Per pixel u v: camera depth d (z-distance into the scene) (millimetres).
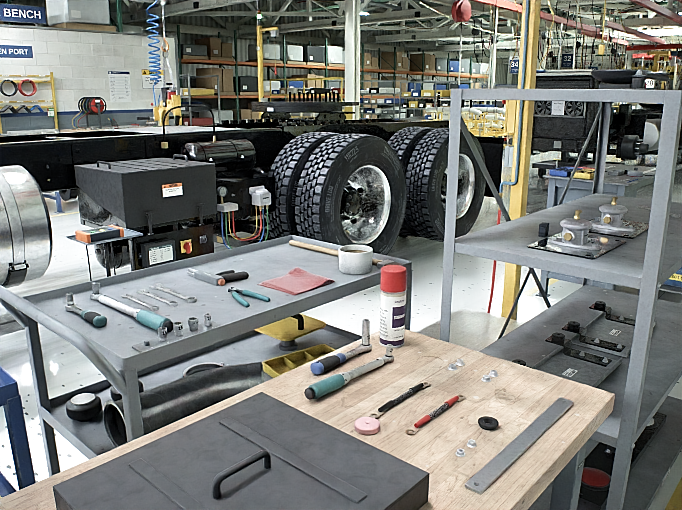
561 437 1109
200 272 1909
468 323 3174
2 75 9263
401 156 5239
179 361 2093
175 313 1613
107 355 1312
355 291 1819
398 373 1376
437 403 1240
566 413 1195
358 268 1964
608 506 1570
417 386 1289
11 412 1147
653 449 2229
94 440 1598
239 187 3934
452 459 1044
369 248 2031
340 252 1980
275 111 5142
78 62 10200
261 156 4628
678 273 4209
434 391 1291
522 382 1330
